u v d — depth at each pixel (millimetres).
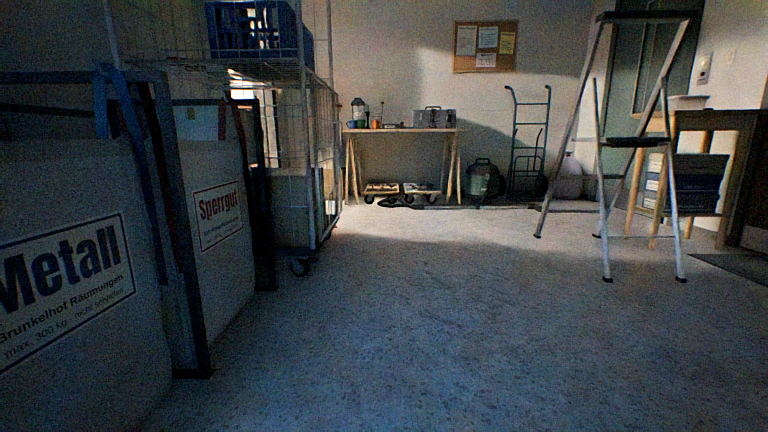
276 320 1231
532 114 3679
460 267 1719
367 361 1001
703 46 2202
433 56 3562
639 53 2778
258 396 868
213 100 1294
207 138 1538
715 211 2124
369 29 3514
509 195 3605
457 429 765
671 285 1493
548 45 3516
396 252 1951
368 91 3656
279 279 1590
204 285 1036
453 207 3074
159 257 829
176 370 963
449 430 763
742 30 1957
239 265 1283
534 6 3435
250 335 1138
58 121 1174
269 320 1231
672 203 1563
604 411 812
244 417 803
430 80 3618
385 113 3706
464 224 2567
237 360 1010
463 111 3685
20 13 1055
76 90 1242
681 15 1484
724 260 1762
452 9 3455
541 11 3444
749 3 1918
